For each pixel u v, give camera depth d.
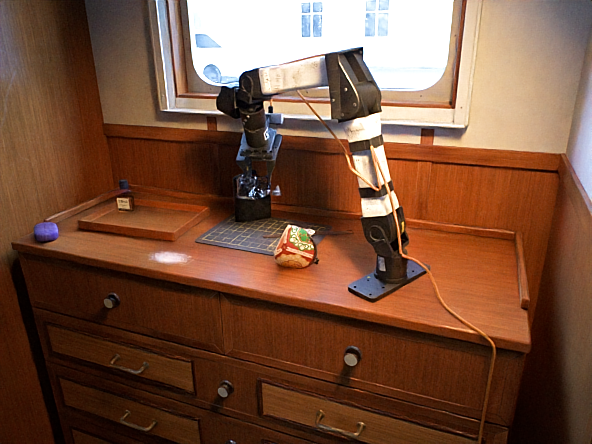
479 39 1.075
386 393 0.951
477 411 0.887
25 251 1.207
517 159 1.122
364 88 0.896
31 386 1.414
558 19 1.007
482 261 1.072
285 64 0.986
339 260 1.089
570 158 1.022
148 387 1.226
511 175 1.149
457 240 1.180
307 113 1.287
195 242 1.195
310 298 0.938
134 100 1.483
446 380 0.891
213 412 1.166
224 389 1.093
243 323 1.030
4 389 1.329
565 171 0.997
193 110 1.385
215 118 1.393
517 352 0.818
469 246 1.146
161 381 1.193
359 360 0.944
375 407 0.975
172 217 1.344
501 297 0.929
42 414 1.465
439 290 0.958
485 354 0.841
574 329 0.798
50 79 1.348
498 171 1.157
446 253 1.113
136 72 1.445
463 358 0.862
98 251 1.156
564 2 0.993
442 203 1.235
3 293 1.290
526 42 1.043
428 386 0.910
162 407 1.231
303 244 1.017
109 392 1.289
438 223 1.230
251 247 1.155
